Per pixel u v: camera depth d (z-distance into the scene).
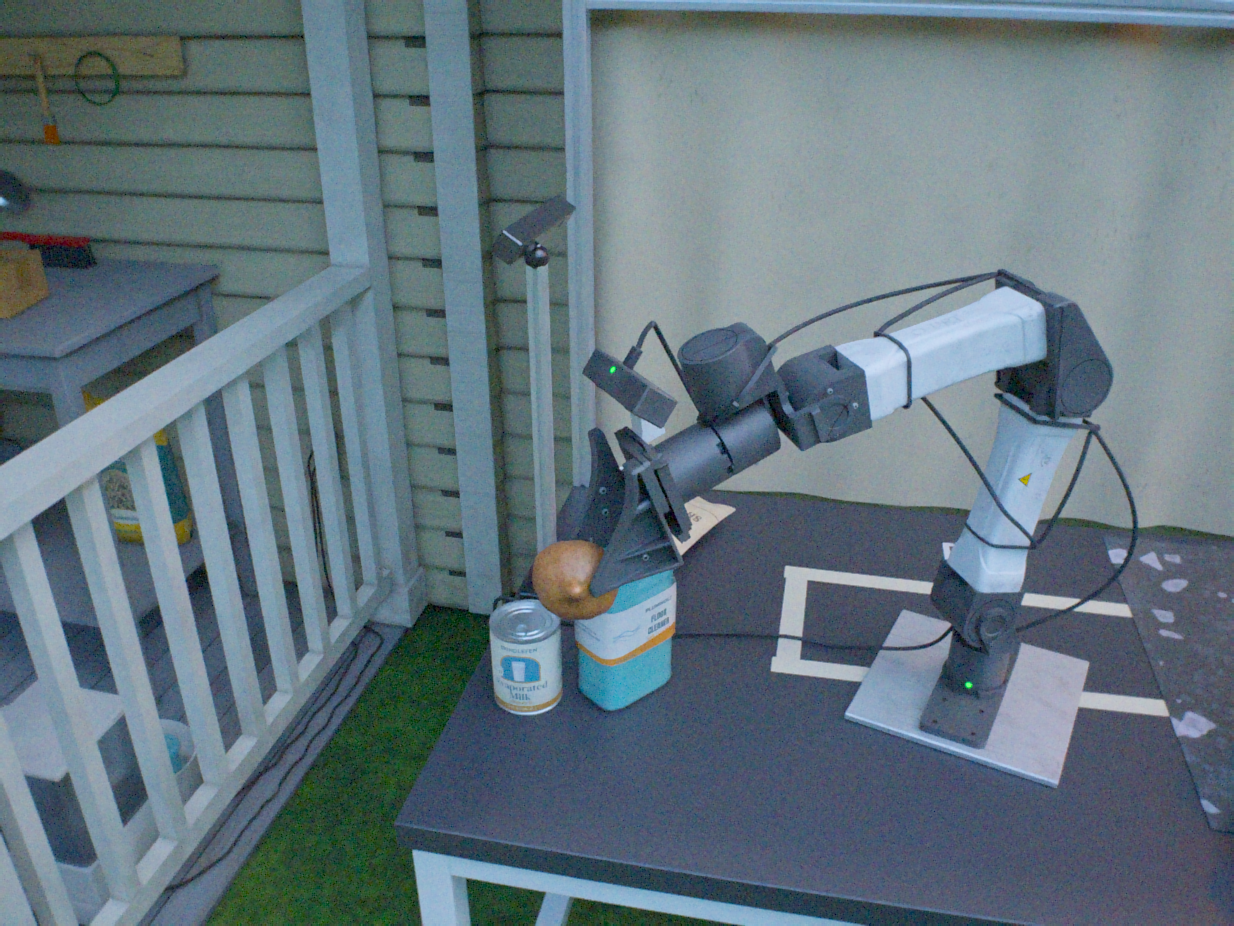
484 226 2.288
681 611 1.293
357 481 2.363
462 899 1.061
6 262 2.065
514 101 2.196
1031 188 1.307
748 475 1.561
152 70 2.211
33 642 1.425
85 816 1.576
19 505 1.313
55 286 2.251
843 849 0.952
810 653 1.217
